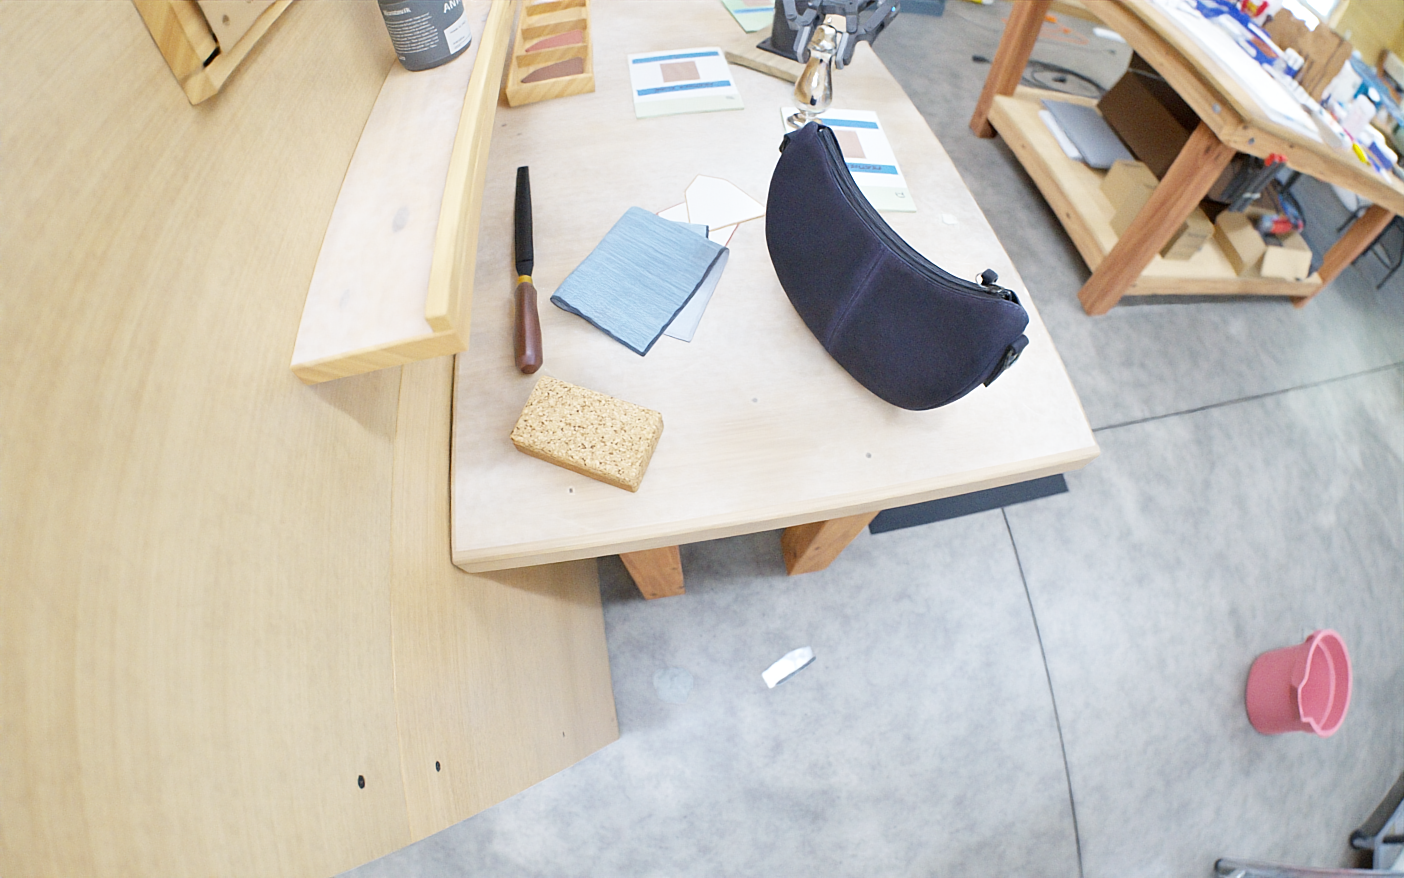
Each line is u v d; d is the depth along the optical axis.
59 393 0.100
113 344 0.125
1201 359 1.547
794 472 0.461
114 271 0.123
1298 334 1.645
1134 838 0.967
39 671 0.076
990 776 1.069
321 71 0.261
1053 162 1.592
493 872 0.978
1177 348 1.560
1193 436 1.422
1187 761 1.034
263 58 0.198
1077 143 1.583
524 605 0.630
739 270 0.546
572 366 0.500
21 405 0.083
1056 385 0.500
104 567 0.113
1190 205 1.105
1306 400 1.503
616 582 1.254
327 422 0.281
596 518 0.444
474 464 0.461
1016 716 1.123
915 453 0.469
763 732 1.125
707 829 1.038
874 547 1.291
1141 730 1.084
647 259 0.534
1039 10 1.390
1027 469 0.466
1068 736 1.095
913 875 0.984
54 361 0.097
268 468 0.221
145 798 0.101
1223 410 1.465
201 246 0.174
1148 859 0.936
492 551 0.431
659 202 0.585
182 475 0.161
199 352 0.175
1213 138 0.910
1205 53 0.844
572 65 0.698
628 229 0.538
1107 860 0.952
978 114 1.896
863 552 1.286
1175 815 0.977
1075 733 1.096
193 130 0.157
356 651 0.270
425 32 0.325
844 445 0.471
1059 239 1.730
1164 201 1.147
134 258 0.133
